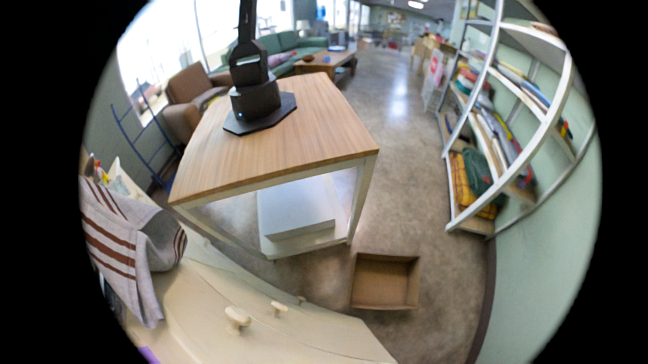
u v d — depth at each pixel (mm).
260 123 329
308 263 809
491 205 802
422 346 499
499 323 337
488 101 849
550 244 247
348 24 4565
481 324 468
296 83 482
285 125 336
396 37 7259
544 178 387
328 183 931
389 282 745
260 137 314
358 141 306
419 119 1632
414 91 2119
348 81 2177
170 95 816
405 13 5676
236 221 923
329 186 919
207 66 1225
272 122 329
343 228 781
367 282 750
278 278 748
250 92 283
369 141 307
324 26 2711
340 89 1986
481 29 588
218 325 111
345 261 822
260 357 94
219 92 1080
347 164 308
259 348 113
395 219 966
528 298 242
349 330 344
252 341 122
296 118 351
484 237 854
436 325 567
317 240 743
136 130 611
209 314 121
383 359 169
